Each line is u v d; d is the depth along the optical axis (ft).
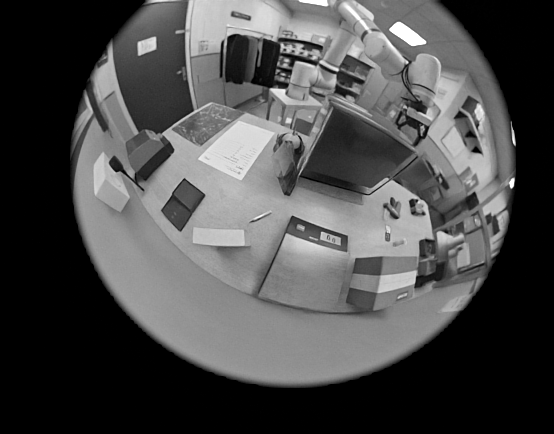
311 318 0.444
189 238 0.728
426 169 4.904
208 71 3.730
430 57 0.353
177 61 2.090
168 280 0.218
